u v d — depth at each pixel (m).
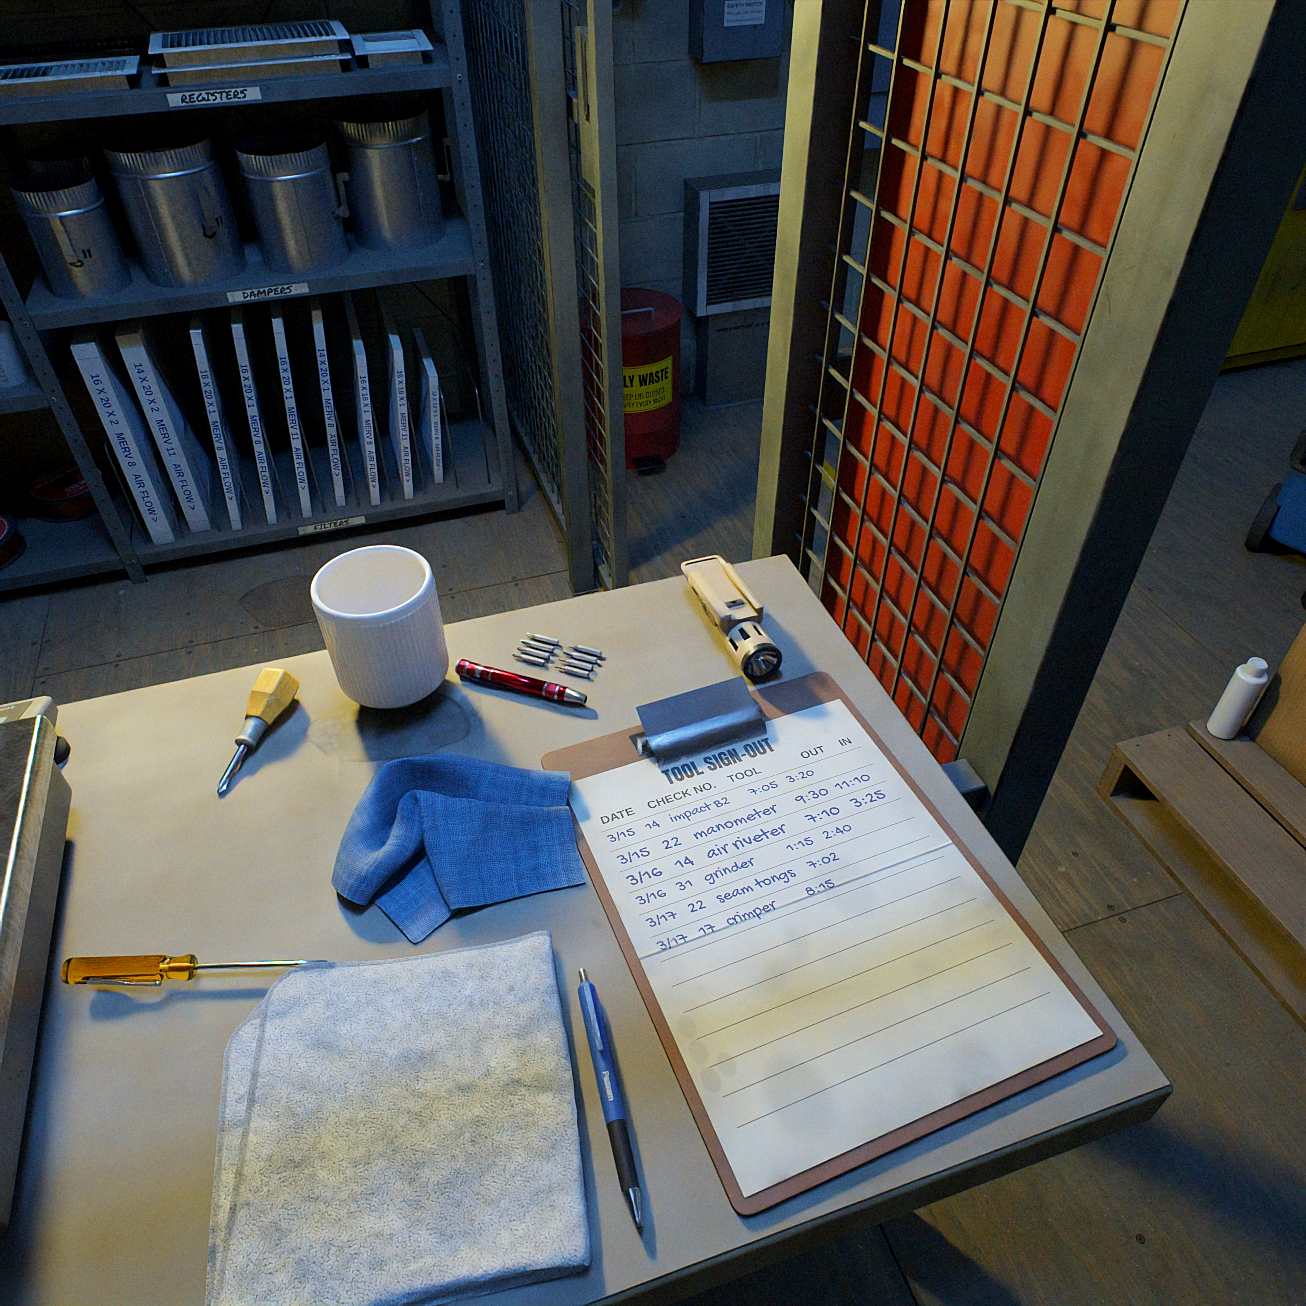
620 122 2.457
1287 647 2.130
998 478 0.712
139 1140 0.495
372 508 2.428
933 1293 1.234
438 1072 0.512
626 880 0.604
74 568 2.266
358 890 0.587
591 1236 0.460
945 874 0.605
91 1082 0.517
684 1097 0.508
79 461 2.112
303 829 0.640
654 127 2.490
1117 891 1.673
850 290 2.968
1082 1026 0.531
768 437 0.976
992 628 0.710
